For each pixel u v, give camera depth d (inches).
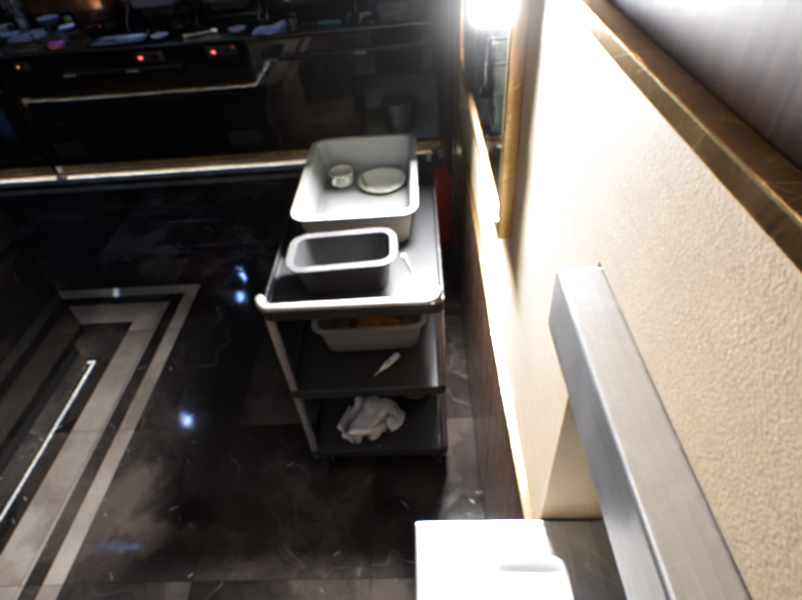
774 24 7.99
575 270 18.49
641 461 12.96
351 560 68.39
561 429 25.85
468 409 84.13
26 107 147.73
